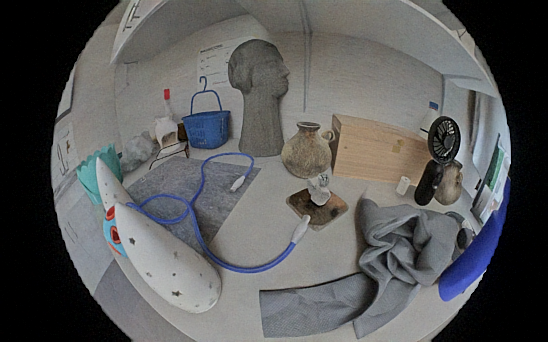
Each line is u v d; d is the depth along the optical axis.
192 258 0.091
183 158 0.408
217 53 0.442
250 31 0.380
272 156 0.436
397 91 0.364
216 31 0.389
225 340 0.055
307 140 0.289
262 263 0.153
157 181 0.285
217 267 0.140
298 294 0.111
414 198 0.234
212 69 0.480
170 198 0.238
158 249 0.060
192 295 0.071
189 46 0.433
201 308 0.077
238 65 0.308
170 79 0.532
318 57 0.392
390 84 0.362
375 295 0.086
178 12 0.185
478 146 0.180
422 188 0.208
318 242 0.183
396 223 0.127
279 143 0.440
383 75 0.356
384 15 0.132
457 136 0.133
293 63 0.421
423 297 0.057
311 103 0.476
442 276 0.059
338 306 0.091
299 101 0.483
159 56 0.467
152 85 0.567
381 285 0.085
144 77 0.548
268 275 0.139
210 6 0.225
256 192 0.283
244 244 0.177
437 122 0.149
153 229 0.064
